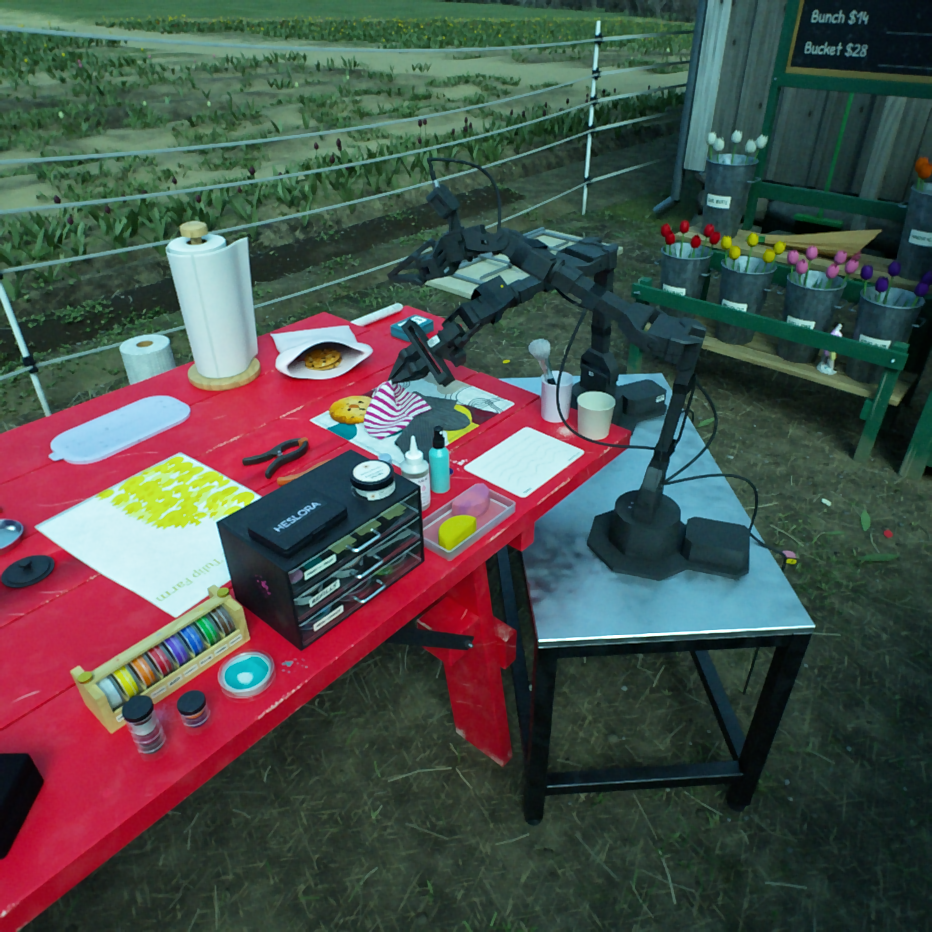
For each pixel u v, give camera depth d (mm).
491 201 5526
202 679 933
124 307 3727
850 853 1487
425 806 1572
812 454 2711
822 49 2701
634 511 1341
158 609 1036
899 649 1933
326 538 939
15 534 1170
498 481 1288
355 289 4103
